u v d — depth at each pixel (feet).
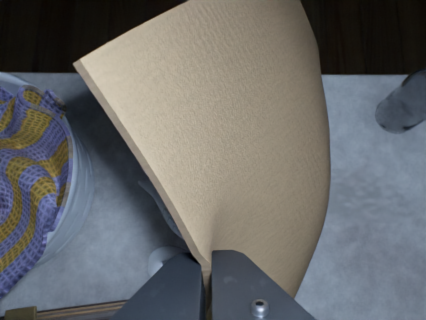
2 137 1.042
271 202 0.681
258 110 0.663
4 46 4.752
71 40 4.751
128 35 0.445
